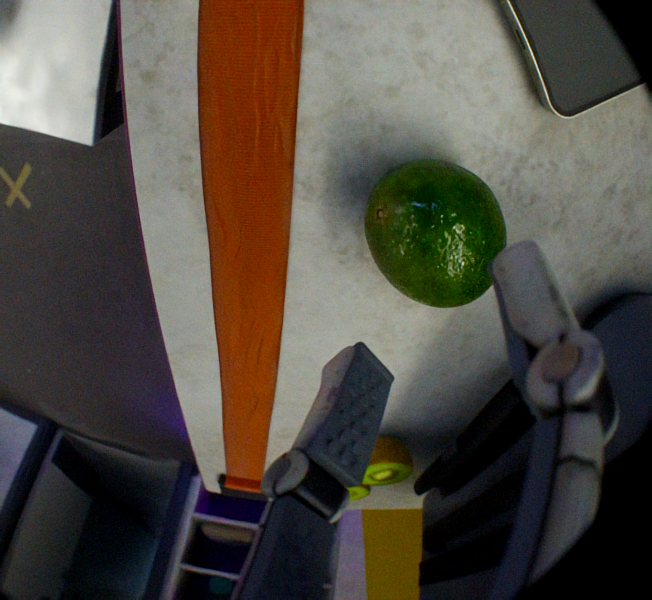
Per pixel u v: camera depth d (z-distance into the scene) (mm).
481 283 109
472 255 103
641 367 105
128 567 3377
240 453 316
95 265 1009
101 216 897
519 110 114
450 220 102
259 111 131
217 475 386
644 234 126
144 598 1194
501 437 213
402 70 117
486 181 136
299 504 61
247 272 179
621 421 103
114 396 1498
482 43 103
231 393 253
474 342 194
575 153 117
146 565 4033
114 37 272
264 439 297
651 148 99
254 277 180
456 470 268
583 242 141
